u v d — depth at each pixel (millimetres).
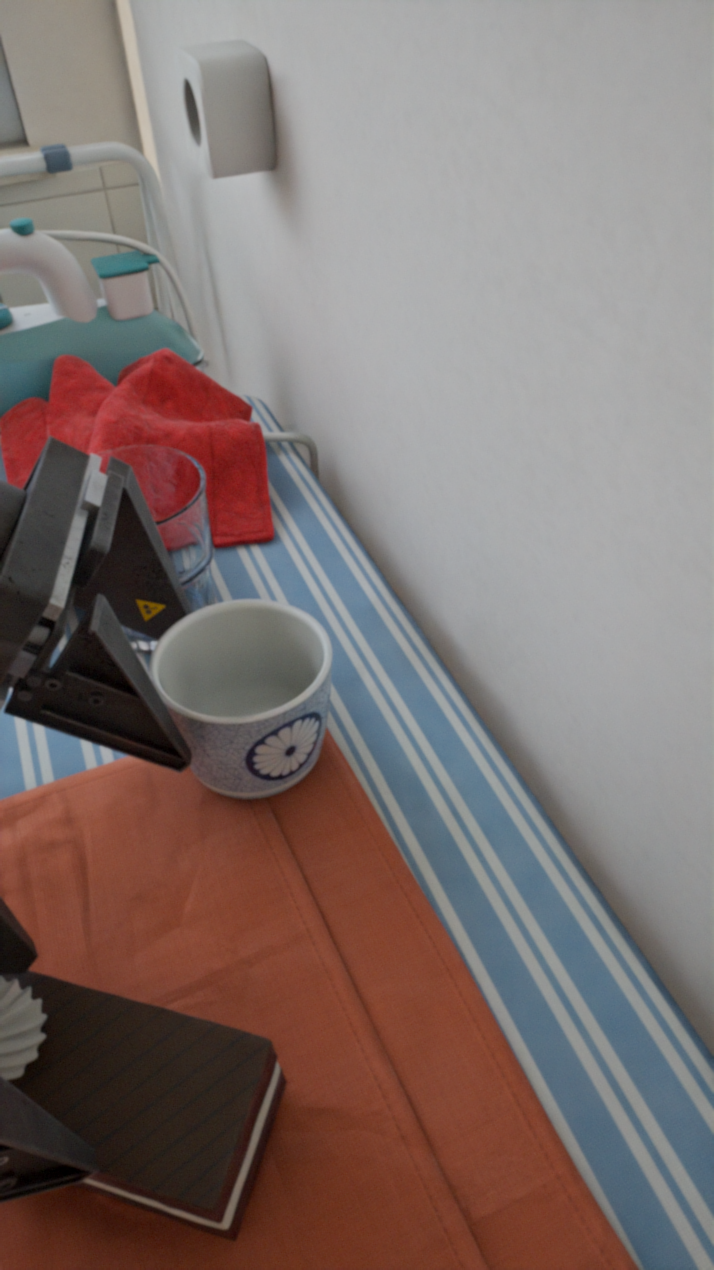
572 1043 338
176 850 402
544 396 356
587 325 316
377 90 416
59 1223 297
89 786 428
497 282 365
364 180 459
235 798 421
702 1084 326
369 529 625
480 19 322
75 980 359
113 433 562
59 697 354
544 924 374
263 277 691
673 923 383
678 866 365
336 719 460
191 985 356
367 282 496
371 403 546
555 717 433
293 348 671
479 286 380
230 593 535
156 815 416
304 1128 316
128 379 602
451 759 439
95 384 645
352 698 470
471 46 333
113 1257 290
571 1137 315
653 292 278
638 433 306
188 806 419
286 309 658
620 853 410
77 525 343
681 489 293
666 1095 324
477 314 388
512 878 390
